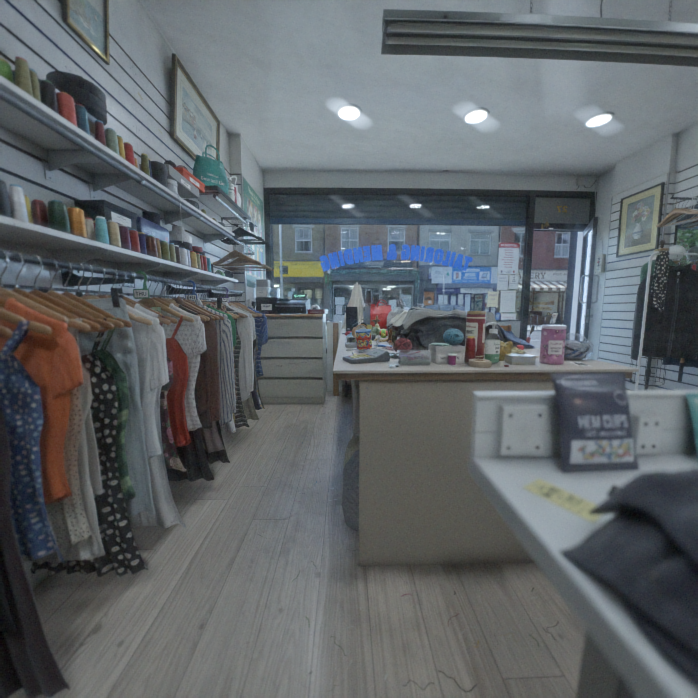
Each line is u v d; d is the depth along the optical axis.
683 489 0.311
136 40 1.689
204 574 1.205
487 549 1.250
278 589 1.142
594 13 1.772
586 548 0.350
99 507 1.011
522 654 0.915
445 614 1.045
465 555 1.252
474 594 1.119
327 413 3.115
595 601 0.300
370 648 0.938
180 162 2.176
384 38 1.492
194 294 1.801
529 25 1.447
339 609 1.065
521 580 1.176
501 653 0.919
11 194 0.874
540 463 0.576
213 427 1.759
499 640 0.957
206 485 1.828
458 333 1.254
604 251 3.926
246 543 1.371
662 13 1.753
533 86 2.395
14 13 1.044
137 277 1.320
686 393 0.585
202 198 2.403
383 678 0.858
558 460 0.587
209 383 1.615
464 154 3.489
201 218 2.003
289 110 2.713
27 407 0.720
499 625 1.005
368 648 0.938
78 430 0.849
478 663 0.893
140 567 1.059
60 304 0.889
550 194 4.017
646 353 2.599
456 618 1.031
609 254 3.755
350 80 2.352
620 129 2.947
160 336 1.127
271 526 1.482
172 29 1.893
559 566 0.350
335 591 1.135
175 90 2.007
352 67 2.221
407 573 1.214
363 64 2.193
